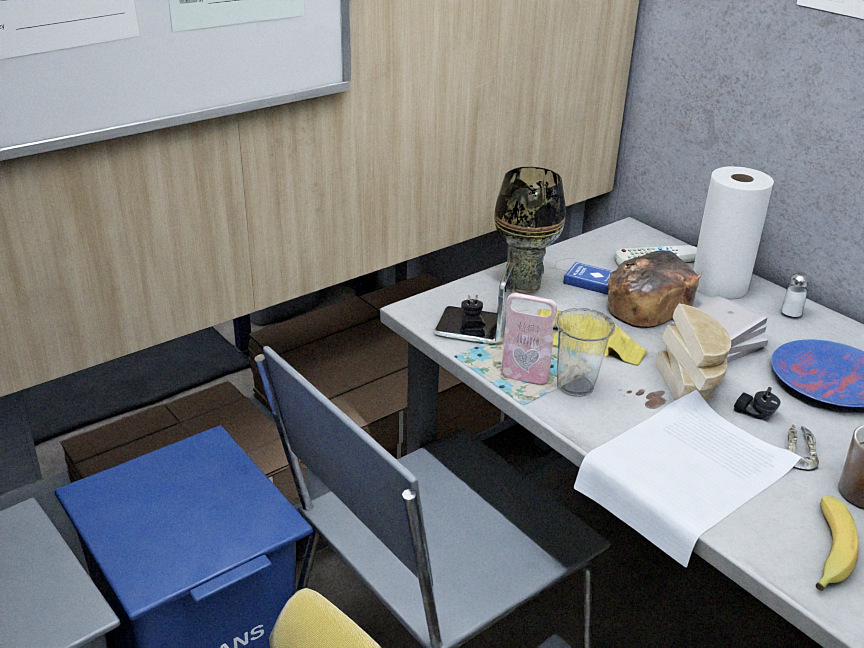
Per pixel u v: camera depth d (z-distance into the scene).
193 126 1.432
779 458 1.405
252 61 1.425
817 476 1.381
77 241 1.396
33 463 1.616
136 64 1.316
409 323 1.715
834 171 1.725
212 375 2.813
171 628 1.366
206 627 1.412
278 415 1.564
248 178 1.533
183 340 2.960
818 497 1.342
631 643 2.027
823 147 1.728
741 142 1.862
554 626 2.059
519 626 2.056
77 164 1.346
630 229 2.078
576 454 1.423
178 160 1.441
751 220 1.735
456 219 1.877
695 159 1.962
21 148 1.265
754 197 1.709
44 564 1.364
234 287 1.609
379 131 1.660
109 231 1.421
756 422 1.488
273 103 1.474
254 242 1.594
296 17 1.440
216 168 1.488
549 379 1.571
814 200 1.775
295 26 1.445
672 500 1.324
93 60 1.278
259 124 1.502
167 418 2.154
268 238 1.609
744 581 1.226
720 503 1.324
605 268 1.918
